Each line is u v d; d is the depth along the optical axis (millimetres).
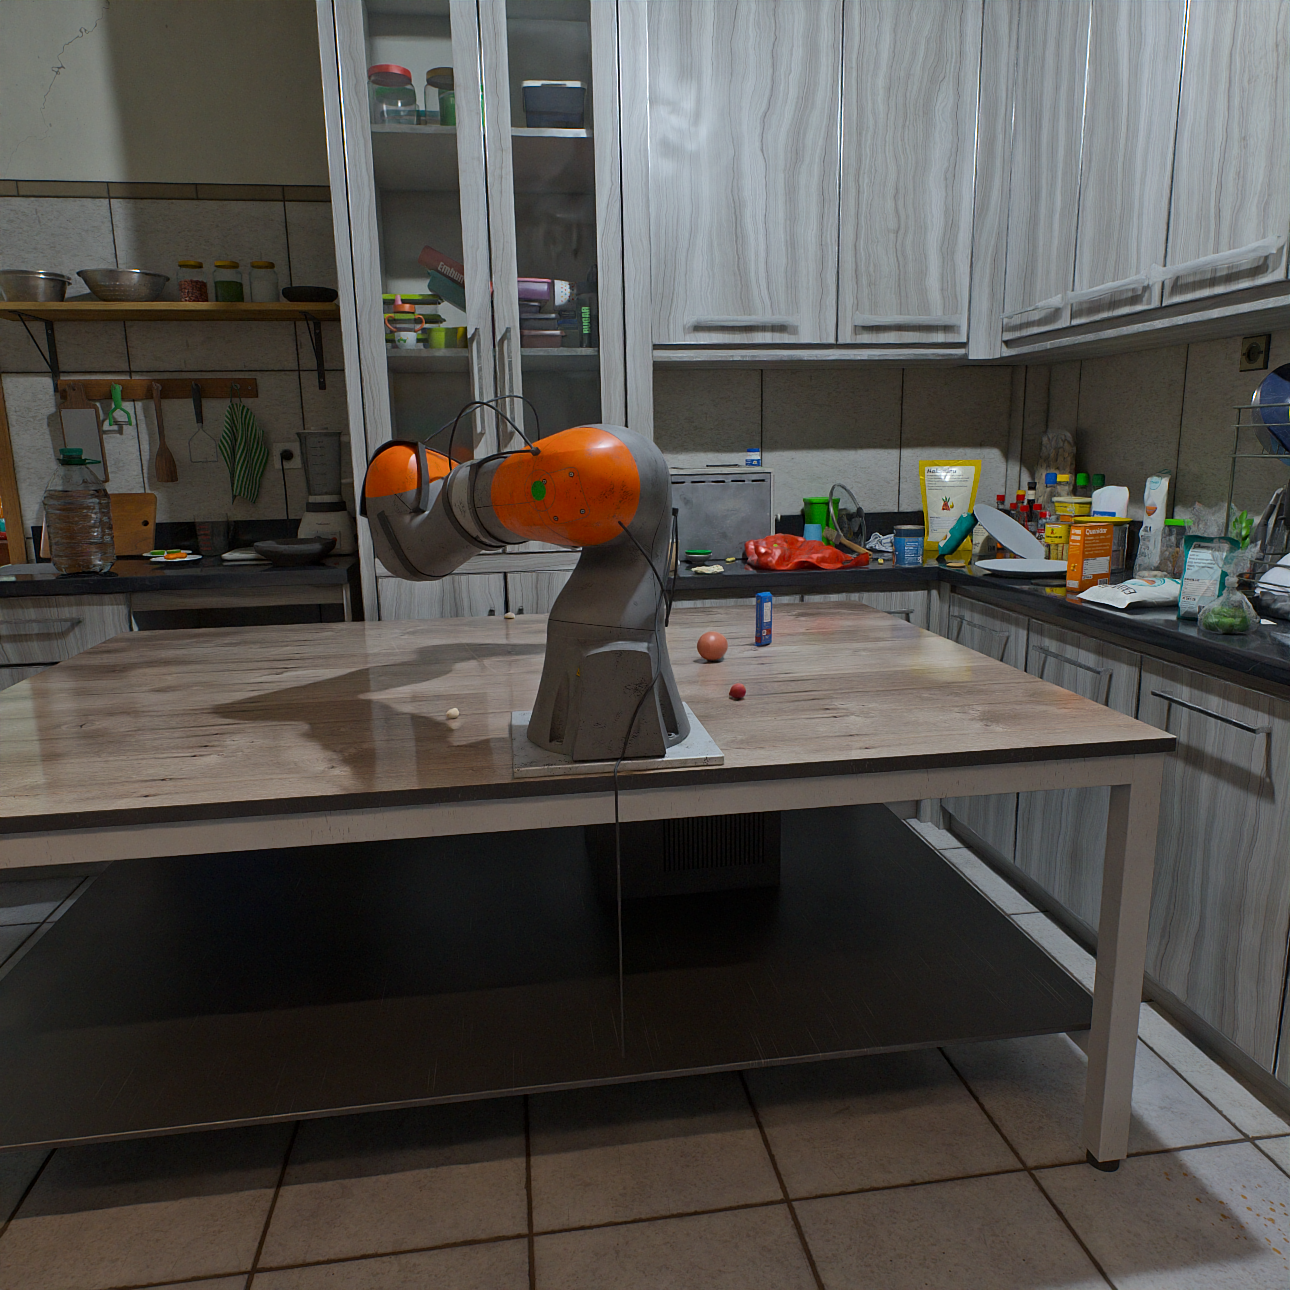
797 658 1949
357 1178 1562
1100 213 2418
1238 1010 1718
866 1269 1372
